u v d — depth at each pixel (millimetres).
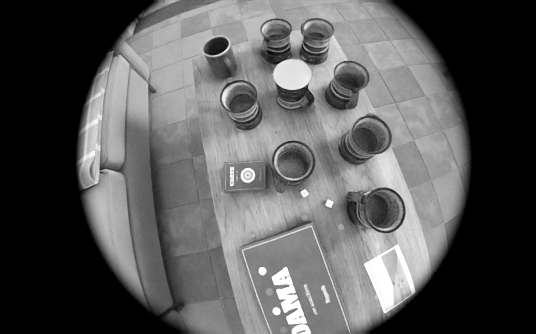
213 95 514
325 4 1231
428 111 958
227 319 742
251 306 369
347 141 404
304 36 461
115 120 600
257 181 419
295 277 339
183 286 788
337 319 311
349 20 1170
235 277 388
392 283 362
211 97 512
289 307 324
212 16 1249
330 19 1177
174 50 1176
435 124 935
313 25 470
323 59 515
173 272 807
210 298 771
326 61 526
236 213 425
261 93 507
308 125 474
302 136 467
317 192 428
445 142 904
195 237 849
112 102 600
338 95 439
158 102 1064
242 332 721
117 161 579
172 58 1156
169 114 1035
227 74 512
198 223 865
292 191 432
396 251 381
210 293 777
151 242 662
